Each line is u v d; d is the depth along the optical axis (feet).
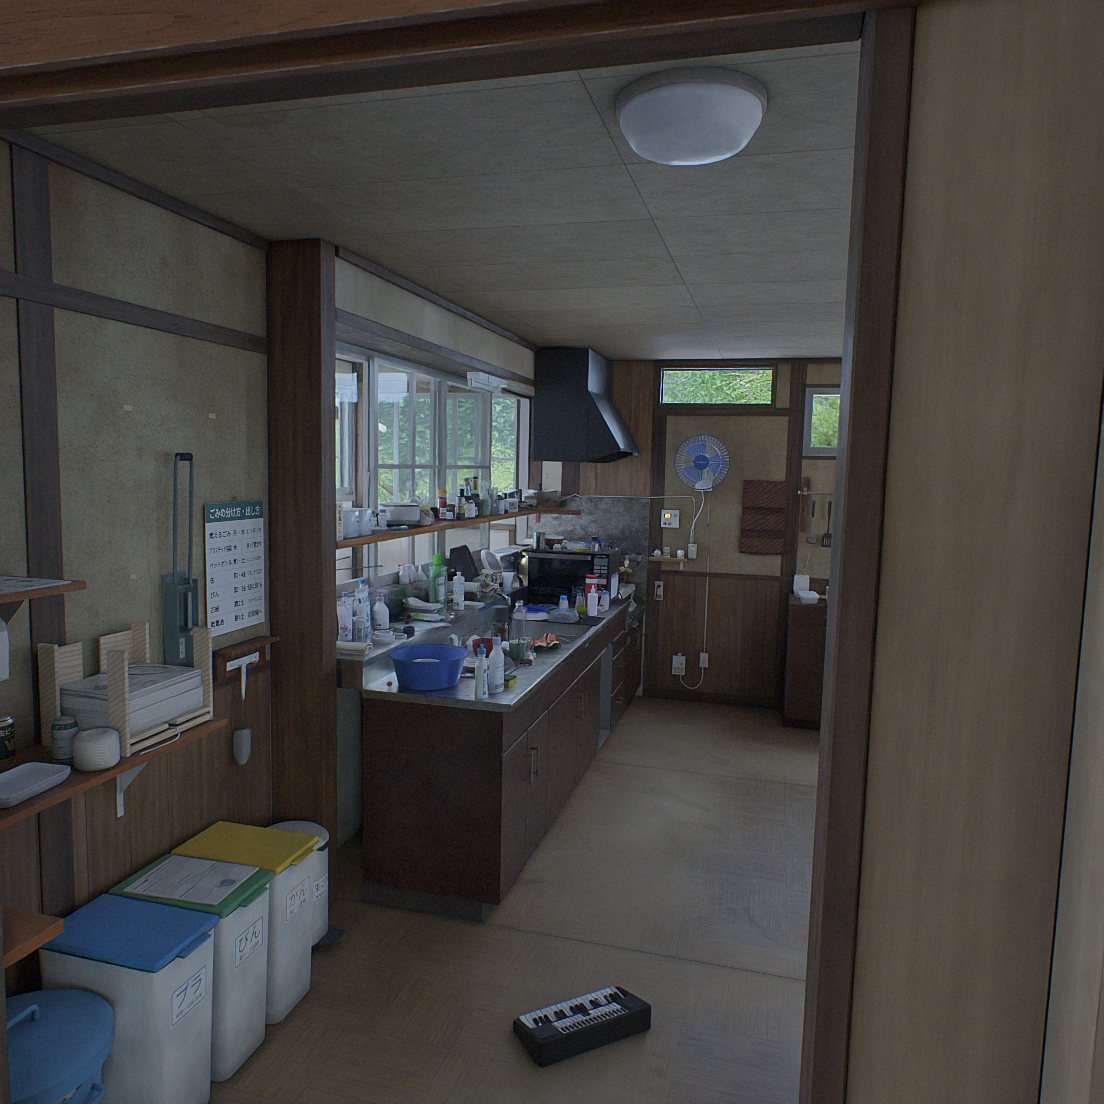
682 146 5.671
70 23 2.140
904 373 1.902
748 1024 8.458
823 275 10.743
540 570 16.939
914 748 1.972
